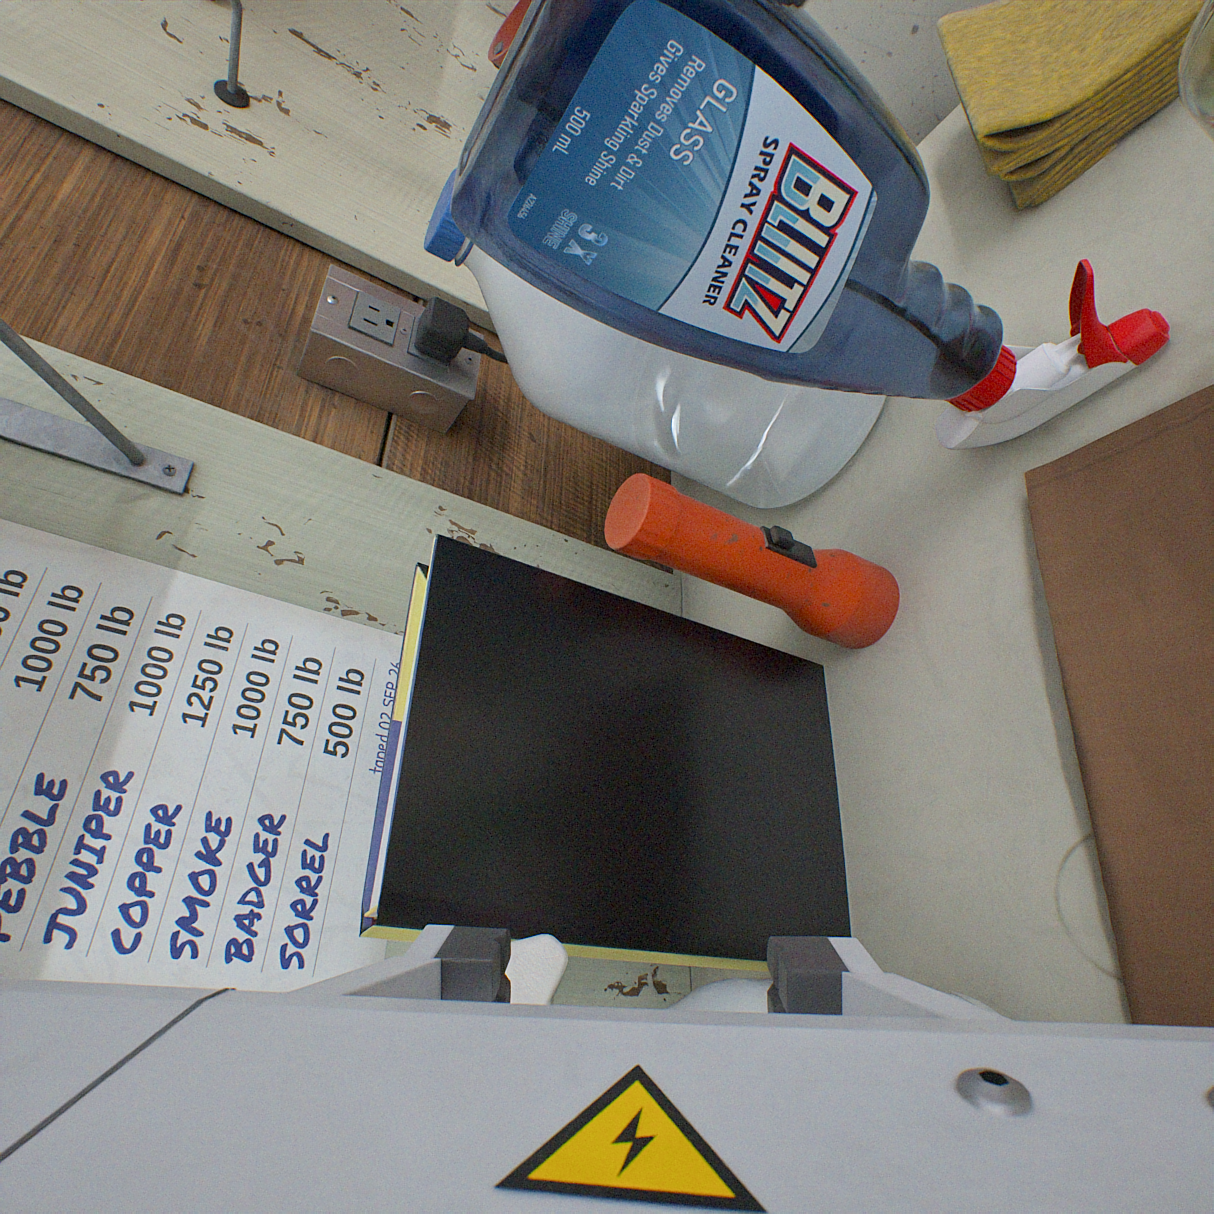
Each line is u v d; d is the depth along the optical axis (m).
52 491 0.367
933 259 0.445
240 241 0.511
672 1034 0.076
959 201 0.440
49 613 0.345
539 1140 0.060
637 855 0.317
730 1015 0.082
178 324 0.462
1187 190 0.324
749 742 0.376
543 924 0.285
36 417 0.373
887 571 0.405
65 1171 0.056
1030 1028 0.078
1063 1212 0.053
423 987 0.114
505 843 0.289
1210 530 0.272
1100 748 0.275
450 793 0.285
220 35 0.549
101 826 0.324
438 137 0.638
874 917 0.356
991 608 0.350
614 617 0.361
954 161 0.453
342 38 0.622
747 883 0.342
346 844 0.375
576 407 0.502
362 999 0.085
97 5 0.500
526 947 0.229
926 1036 0.076
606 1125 0.062
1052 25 0.370
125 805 0.332
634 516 0.339
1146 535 0.290
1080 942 0.279
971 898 0.319
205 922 0.330
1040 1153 0.059
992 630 0.346
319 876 0.363
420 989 0.113
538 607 0.340
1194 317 0.307
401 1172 0.056
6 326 0.315
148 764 0.343
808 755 0.395
